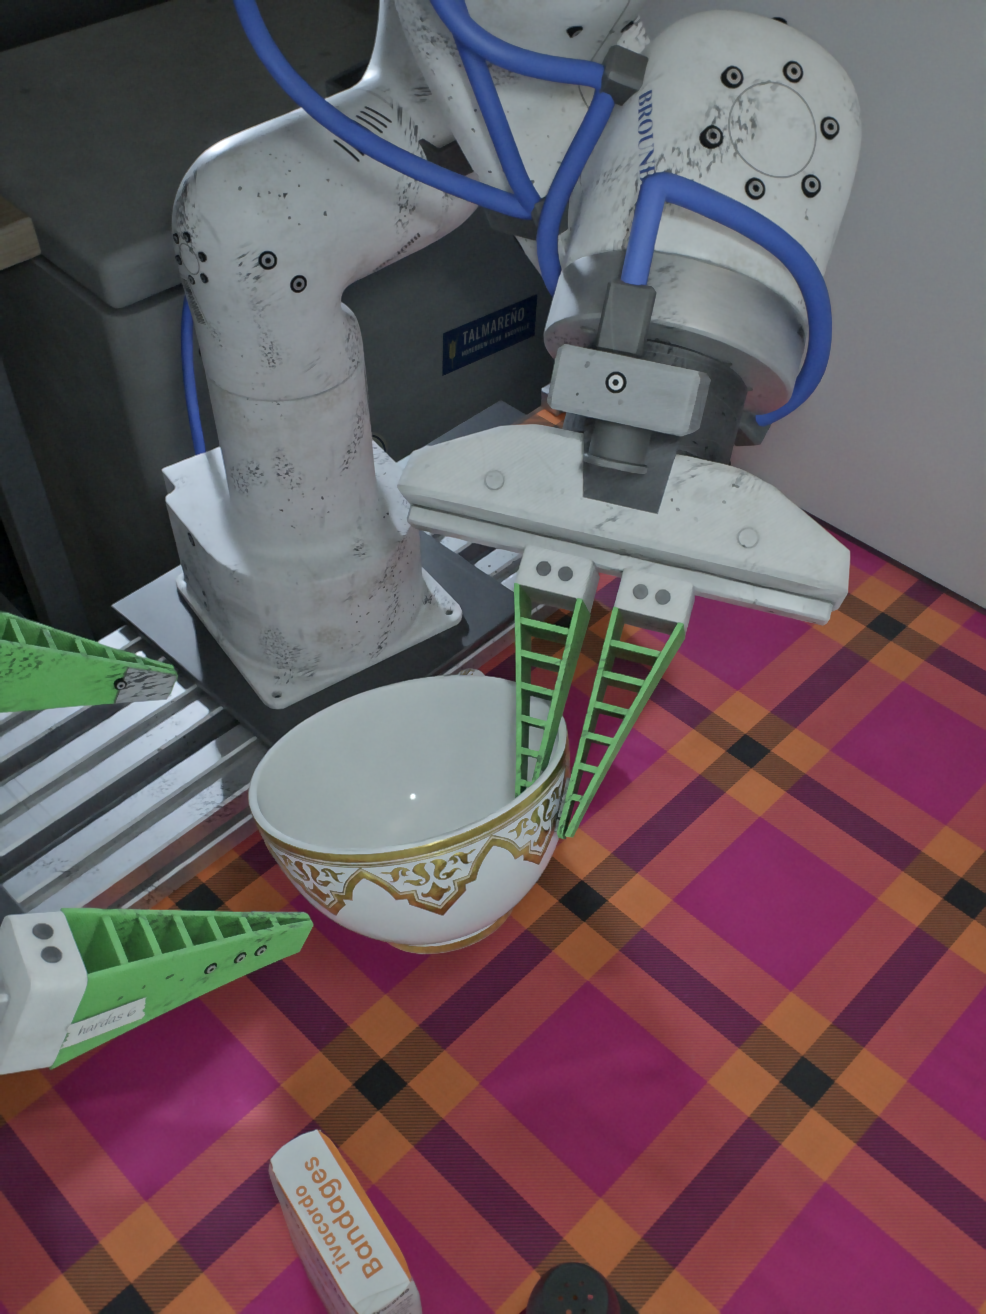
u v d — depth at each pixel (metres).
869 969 0.664
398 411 1.628
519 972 0.664
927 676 0.803
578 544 0.392
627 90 0.380
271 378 0.621
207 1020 0.647
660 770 0.753
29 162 1.373
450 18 0.370
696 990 0.656
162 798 0.691
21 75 1.523
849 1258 0.568
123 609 0.782
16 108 1.463
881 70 0.700
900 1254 0.569
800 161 0.371
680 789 0.744
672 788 0.744
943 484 0.814
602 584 0.861
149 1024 0.646
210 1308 0.556
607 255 0.374
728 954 0.670
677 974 0.663
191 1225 0.579
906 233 0.740
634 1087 0.621
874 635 0.827
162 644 0.761
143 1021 0.306
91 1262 0.569
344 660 0.735
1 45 1.676
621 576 0.396
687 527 0.370
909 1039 0.637
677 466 0.373
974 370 0.755
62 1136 0.607
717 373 0.378
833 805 0.735
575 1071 0.627
